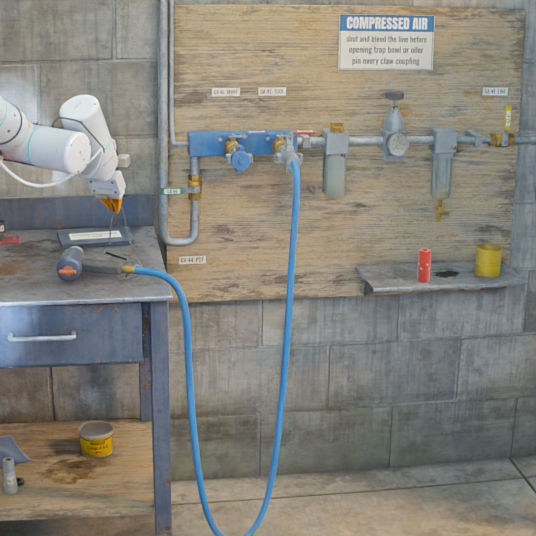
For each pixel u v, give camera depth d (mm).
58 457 3384
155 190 3530
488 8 3512
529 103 3643
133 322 2917
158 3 3258
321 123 3529
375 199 3632
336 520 3615
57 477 3264
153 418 3015
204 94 3442
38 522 3557
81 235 3352
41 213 3441
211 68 3422
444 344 3851
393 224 3667
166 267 3589
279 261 3642
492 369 3911
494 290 3822
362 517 3635
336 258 3670
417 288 3509
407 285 3514
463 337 3860
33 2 3297
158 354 2963
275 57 3443
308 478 3882
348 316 3762
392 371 3849
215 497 3746
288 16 3412
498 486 3831
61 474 3283
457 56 3534
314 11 3420
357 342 3800
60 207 3445
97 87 3405
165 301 2922
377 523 3599
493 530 3554
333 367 3809
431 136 3512
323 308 3739
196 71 3417
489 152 3647
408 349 3834
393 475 3907
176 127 3459
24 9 3299
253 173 3541
